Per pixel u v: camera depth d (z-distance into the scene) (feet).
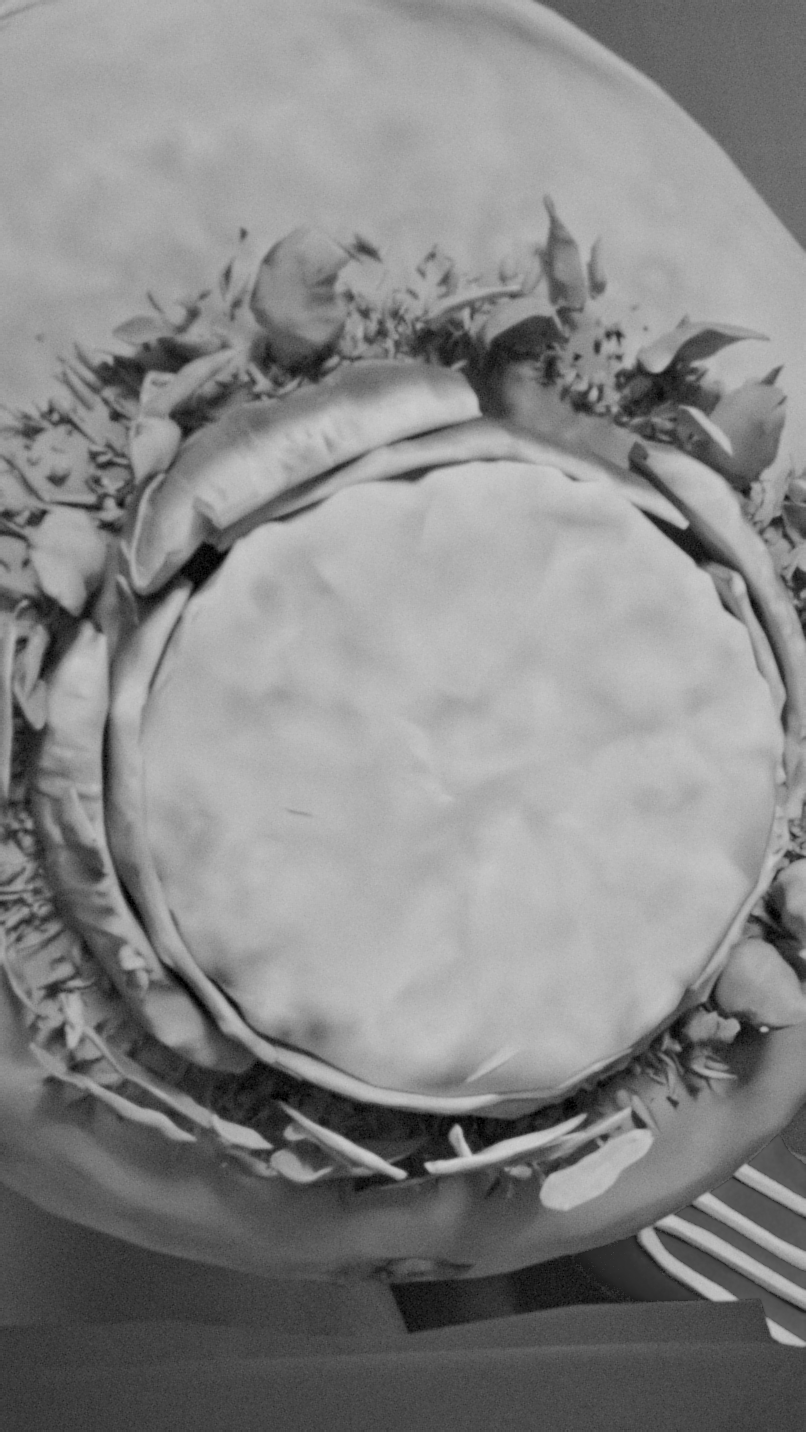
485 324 0.346
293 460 0.328
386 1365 0.241
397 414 0.337
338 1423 0.229
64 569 0.325
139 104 0.339
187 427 0.343
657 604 0.356
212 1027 0.359
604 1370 0.243
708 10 0.796
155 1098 0.386
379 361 0.349
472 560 0.341
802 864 0.406
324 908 0.350
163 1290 0.607
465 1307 0.966
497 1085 0.373
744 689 0.367
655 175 0.374
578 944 0.371
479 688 0.348
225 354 0.334
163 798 0.335
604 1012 0.375
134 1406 0.230
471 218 0.352
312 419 0.335
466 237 0.352
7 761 0.341
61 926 0.366
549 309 0.331
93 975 0.371
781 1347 0.253
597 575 0.350
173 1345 0.248
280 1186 0.405
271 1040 0.362
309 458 0.327
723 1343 0.253
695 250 0.376
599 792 0.363
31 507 0.339
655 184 0.373
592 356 0.364
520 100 0.360
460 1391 0.237
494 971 0.366
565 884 0.366
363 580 0.334
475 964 0.363
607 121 0.373
